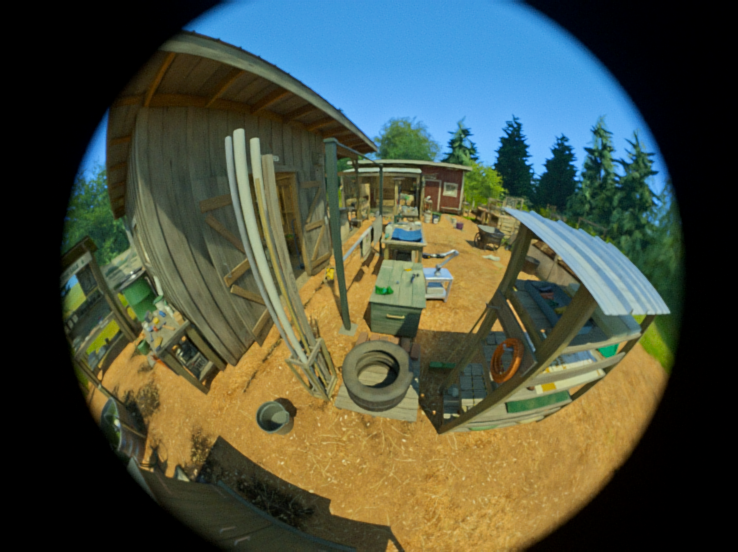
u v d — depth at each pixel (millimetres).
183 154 637
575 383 430
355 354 1357
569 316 283
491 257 4045
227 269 1333
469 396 904
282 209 3759
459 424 785
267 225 641
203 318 1155
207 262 1191
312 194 2742
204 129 710
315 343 1174
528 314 492
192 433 635
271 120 1434
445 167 8530
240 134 357
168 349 778
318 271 3451
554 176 9823
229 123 923
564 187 9162
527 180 13430
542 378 407
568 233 467
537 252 3426
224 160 1089
